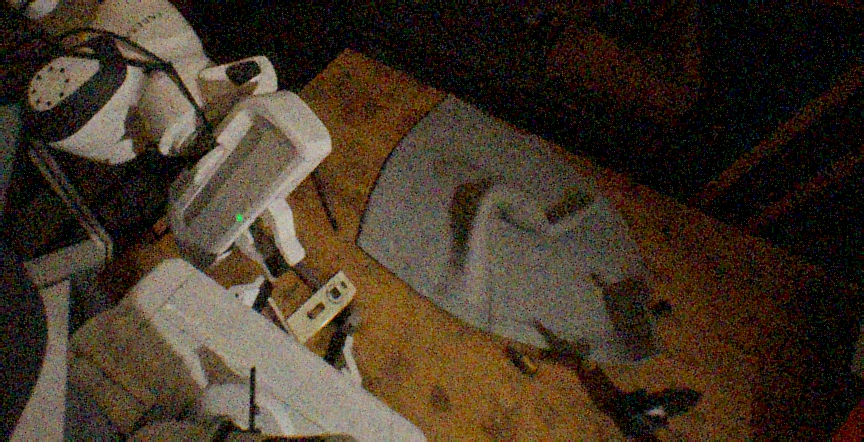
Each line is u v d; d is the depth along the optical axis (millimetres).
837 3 398
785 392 399
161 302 233
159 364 198
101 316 223
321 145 292
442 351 423
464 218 518
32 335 102
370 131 653
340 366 265
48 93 346
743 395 397
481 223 506
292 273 482
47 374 875
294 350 240
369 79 750
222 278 477
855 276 1282
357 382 247
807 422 382
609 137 619
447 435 372
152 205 1451
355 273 483
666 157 580
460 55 729
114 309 231
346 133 649
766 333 438
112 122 371
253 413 167
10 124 793
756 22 646
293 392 214
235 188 323
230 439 149
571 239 512
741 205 550
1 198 669
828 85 434
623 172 665
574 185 573
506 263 489
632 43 754
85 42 364
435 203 550
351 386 233
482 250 493
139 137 418
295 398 211
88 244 1194
